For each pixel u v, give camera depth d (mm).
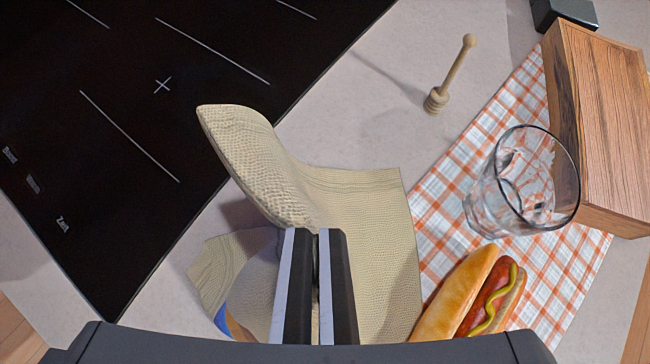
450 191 315
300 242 111
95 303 263
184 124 327
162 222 293
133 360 52
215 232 294
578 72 319
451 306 240
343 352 58
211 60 354
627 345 1117
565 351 268
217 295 271
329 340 73
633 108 309
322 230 119
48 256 273
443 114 346
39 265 269
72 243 279
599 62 329
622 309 284
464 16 403
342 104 343
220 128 155
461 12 405
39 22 375
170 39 364
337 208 285
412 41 378
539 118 352
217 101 337
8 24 371
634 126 300
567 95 316
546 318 277
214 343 58
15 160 302
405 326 263
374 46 371
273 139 178
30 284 262
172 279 278
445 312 239
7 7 382
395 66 363
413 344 59
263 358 56
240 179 142
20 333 1014
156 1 388
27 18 377
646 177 278
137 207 296
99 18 378
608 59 333
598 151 284
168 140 320
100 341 54
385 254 290
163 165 311
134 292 270
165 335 58
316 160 321
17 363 980
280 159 164
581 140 286
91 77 344
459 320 233
